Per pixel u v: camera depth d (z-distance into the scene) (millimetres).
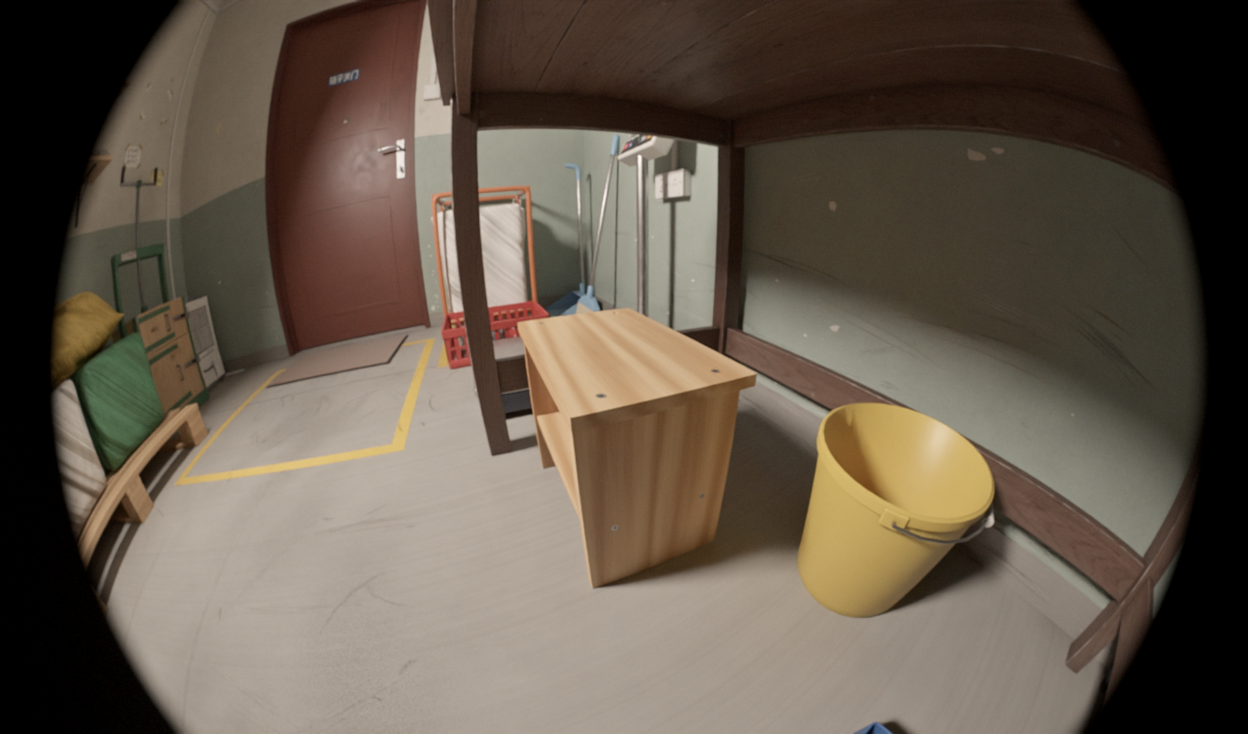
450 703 252
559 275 1978
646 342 491
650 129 629
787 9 226
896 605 342
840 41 260
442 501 585
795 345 747
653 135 646
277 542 392
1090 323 171
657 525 441
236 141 778
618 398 337
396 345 1455
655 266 1282
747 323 887
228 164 804
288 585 323
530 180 1708
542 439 669
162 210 496
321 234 1347
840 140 507
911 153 389
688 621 386
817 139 554
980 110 220
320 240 1355
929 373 457
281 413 834
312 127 1079
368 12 896
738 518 559
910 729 164
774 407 839
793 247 695
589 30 311
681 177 959
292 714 137
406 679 265
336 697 199
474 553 482
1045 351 253
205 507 373
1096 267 145
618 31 317
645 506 416
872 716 205
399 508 551
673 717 263
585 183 1824
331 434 757
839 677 271
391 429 806
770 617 376
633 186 1317
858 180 504
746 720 248
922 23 153
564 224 1880
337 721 168
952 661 221
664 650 348
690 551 500
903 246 460
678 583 445
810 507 414
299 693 173
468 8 183
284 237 1230
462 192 523
